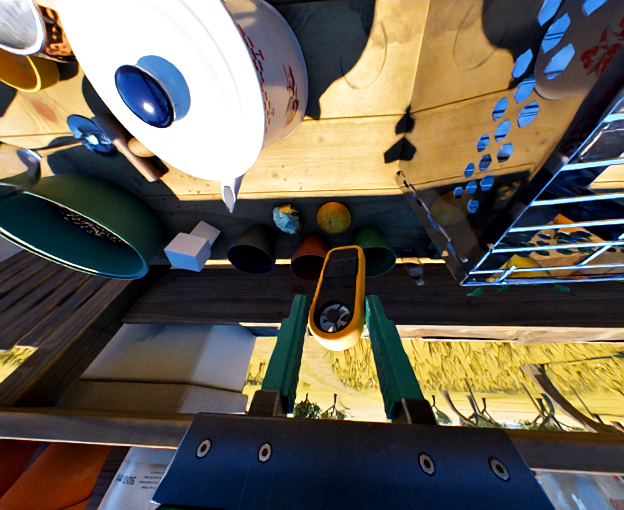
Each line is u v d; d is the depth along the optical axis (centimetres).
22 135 27.9
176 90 8.8
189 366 44.3
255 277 54.4
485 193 12.3
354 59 20.6
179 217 39.0
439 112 16.9
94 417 20.0
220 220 39.2
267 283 52.6
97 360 46.4
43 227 34.1
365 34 19.2
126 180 32.8
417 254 45.5
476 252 13.4
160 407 37.0
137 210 34.4
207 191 34.0
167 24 7.8
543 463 16.1
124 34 7.8
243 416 6.2
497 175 11.3
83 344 40.0
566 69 7.7
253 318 45.1
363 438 5.6
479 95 12.2
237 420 6.1
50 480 20.7
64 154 29.7
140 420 19.6
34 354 36.7
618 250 16.0
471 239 13.8
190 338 49.2
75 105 24.7
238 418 6.1
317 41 19.7
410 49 19.9
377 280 51.4
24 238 32.3
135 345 48.6
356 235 37.5
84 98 24.1
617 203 17.8
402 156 26.9
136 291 50.9
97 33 8.1
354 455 5.2
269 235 38.0
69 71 22.1
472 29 12.5
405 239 41.7
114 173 31.9
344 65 21.0
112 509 19.1
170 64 8.3
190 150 11.5
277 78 13.7
